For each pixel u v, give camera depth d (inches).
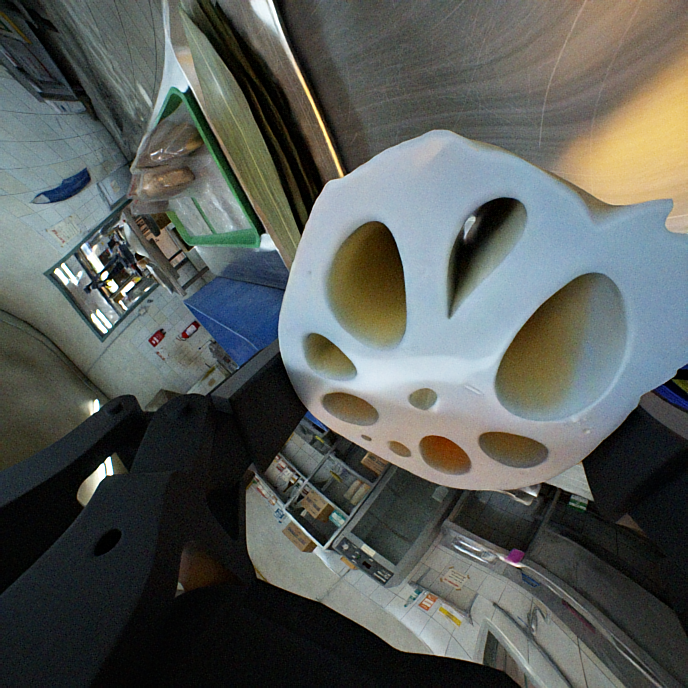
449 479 2.64
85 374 142.49
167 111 12.28
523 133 5.05
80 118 105.77
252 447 2.22
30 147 98.96
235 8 6.41
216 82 7.65
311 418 26.97
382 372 2.02
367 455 104.38
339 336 1.98
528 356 2.07
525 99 4.36
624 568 51.10
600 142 4.03
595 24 3.44
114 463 101.85
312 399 2.79
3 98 94.98
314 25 5.58
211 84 7.86
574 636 51.67
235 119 8.95
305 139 9.73
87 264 384.39
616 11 3.35
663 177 3.88
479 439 2.05
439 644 56.96
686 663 38.39
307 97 7.31
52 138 101.83
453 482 2.64
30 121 98.20
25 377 82.38
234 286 26.91
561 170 5.02
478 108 5.33
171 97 10.75
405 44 4.90
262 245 18.92
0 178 96.34
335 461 107.53
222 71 6.98
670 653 38.77
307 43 6.13
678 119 3.55
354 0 4.76
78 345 135.85
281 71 7.49
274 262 19.63
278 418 2.60
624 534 56.51
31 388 80.73
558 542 49.28
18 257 102.80
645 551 55.95
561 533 59.83
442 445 2.83
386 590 75.70
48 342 115.49
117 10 48.46
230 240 20.52
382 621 66.34
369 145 8.40
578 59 3.62
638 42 3.38
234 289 26.22
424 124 6.70
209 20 6.45
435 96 5.78
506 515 79.75
